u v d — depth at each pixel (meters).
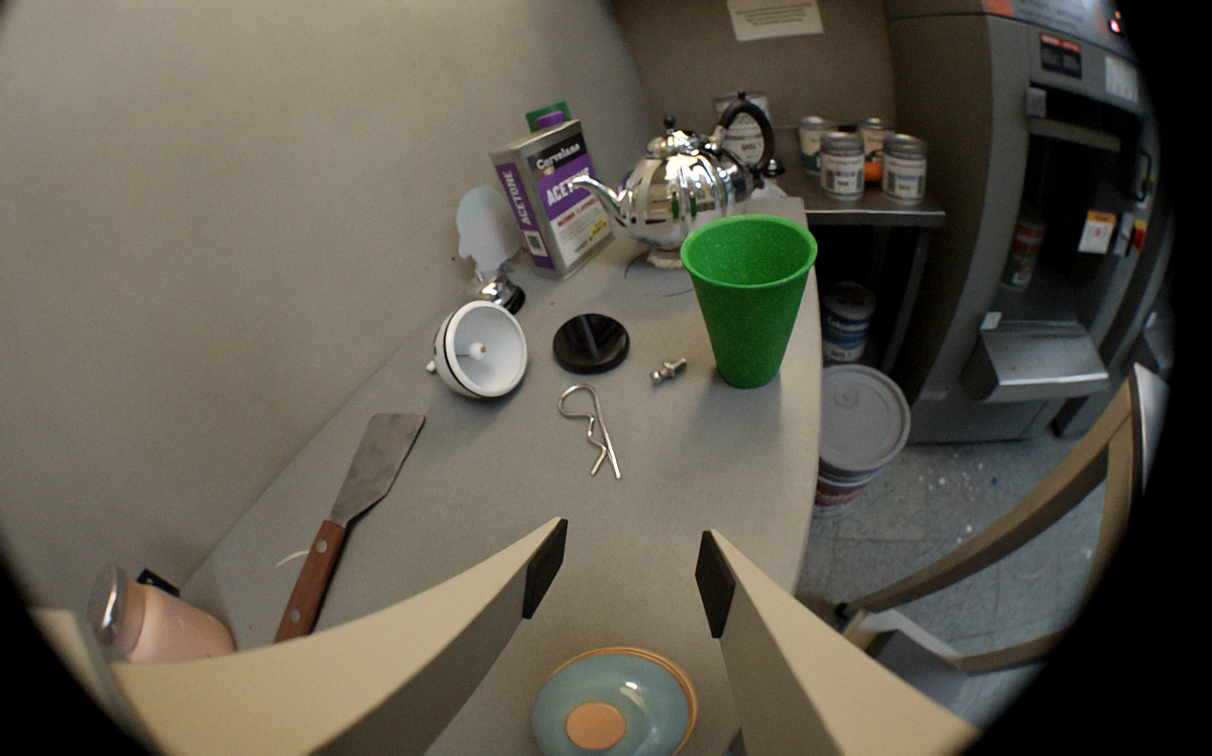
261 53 0.249
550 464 0.227
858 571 0.473
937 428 0.556
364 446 0.283
